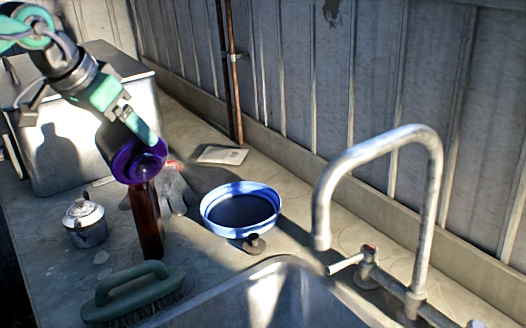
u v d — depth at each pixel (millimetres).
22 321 1952
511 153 669
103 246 955
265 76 1168
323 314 849
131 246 950
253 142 1293
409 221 863
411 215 854
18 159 1115
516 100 637
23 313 1991
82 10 1702
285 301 922
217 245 938
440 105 746
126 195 1095
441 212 813
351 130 950
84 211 932
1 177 1234
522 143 648
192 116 1523
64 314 798
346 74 911
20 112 590
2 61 1224
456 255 792
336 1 868
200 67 1483
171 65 1692
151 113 1207
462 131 727
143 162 717
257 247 906
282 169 1190
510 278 714
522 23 597
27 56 1358
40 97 603
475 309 759
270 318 923
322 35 933
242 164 1224
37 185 1113
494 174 704
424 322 732
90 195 1131
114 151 694
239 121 1282
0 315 1970
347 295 798
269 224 962
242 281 842
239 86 1302
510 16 607
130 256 923
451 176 772
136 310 770
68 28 1698
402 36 760
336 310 808
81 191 1149
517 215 690
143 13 1762
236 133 1366
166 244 950
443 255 818
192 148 1321
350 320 779
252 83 1235
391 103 835
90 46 1420
